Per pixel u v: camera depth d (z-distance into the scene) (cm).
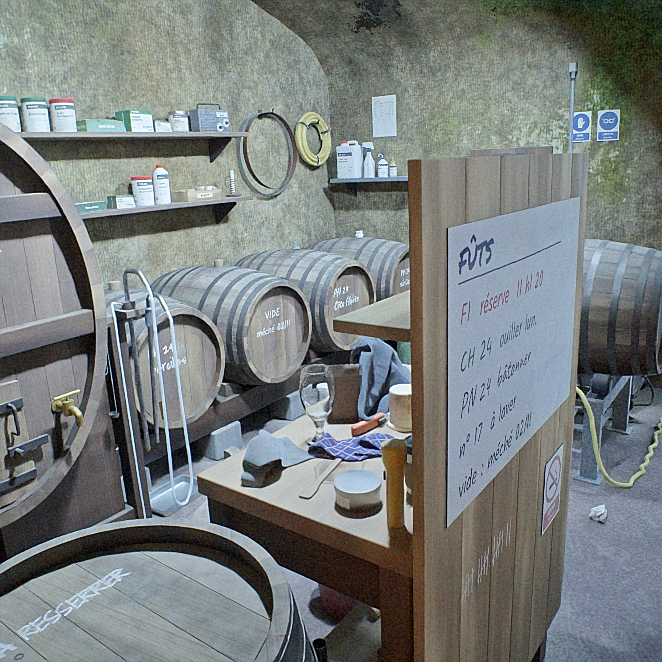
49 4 304.4
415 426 93.4
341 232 519.0
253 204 440.5
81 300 210.7
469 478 108.8
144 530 116.1
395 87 458.6
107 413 242.4
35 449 203.1
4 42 290.6
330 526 109.5
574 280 148.5
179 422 284.8
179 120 359.8
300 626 95.7
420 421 92.6
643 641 191.1
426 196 84.8
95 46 328.0
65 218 197.6
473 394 105.7
